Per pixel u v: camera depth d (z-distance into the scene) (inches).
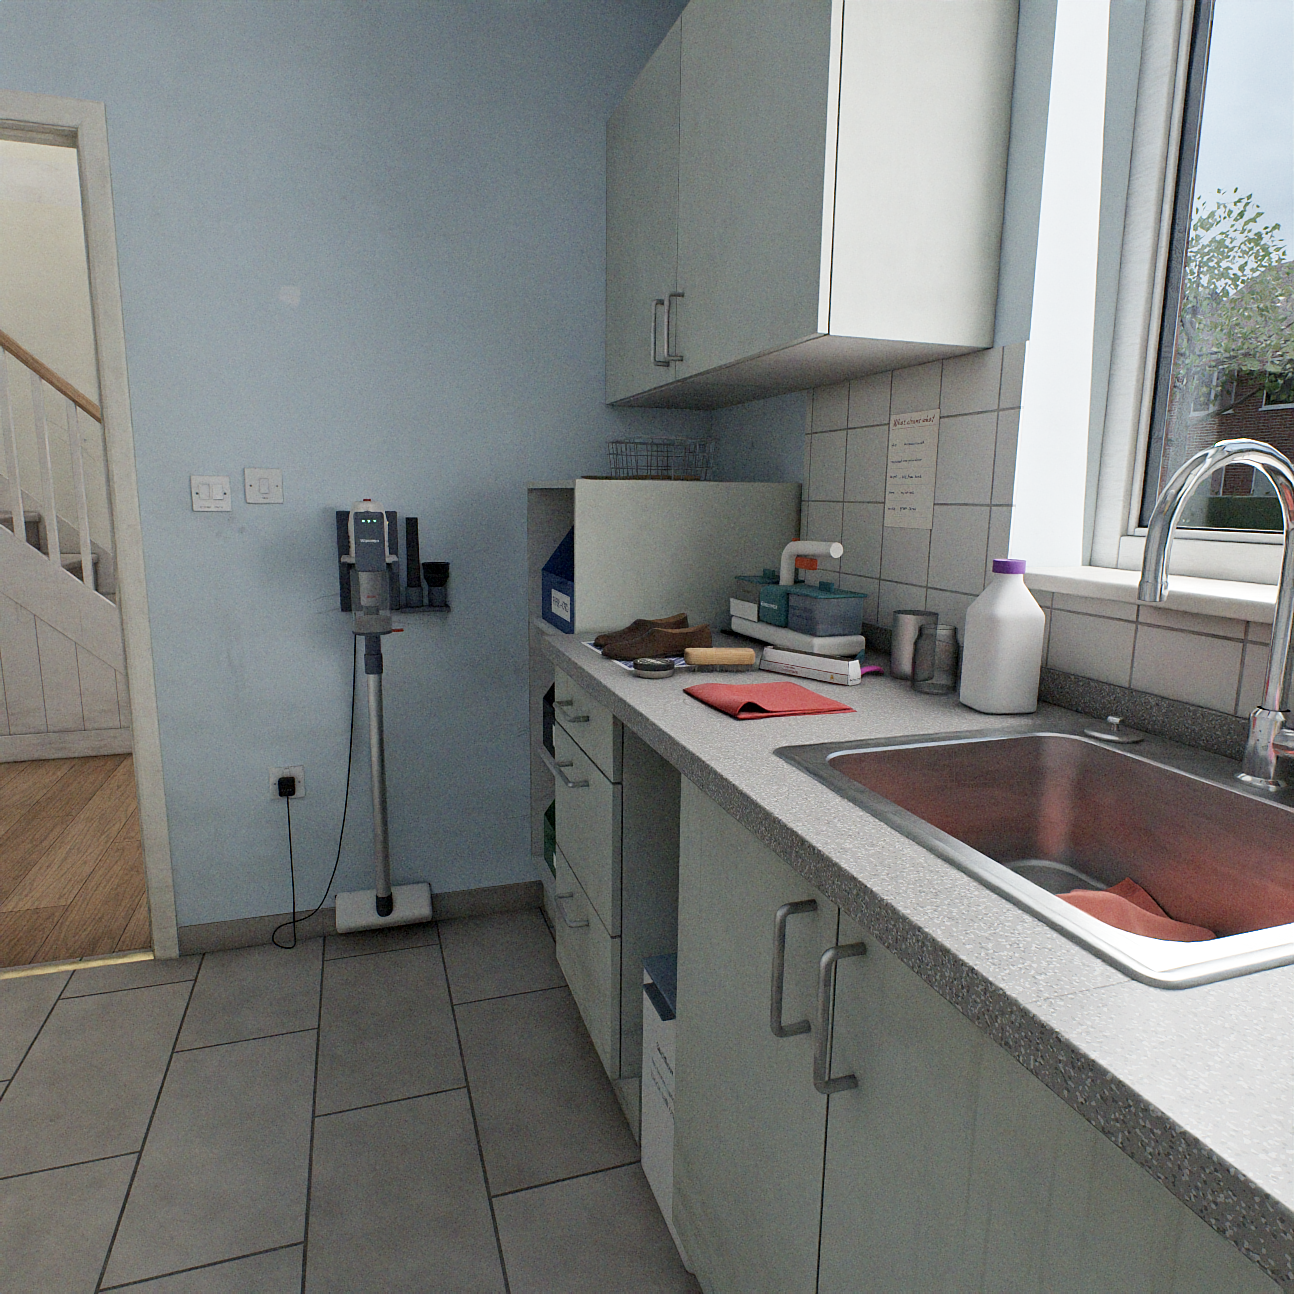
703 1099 44.01
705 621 77.47
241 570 84.47
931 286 52.21
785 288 53.82
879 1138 28.54
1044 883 41.96
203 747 86.12
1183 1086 17.56
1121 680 46.06
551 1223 56.69
